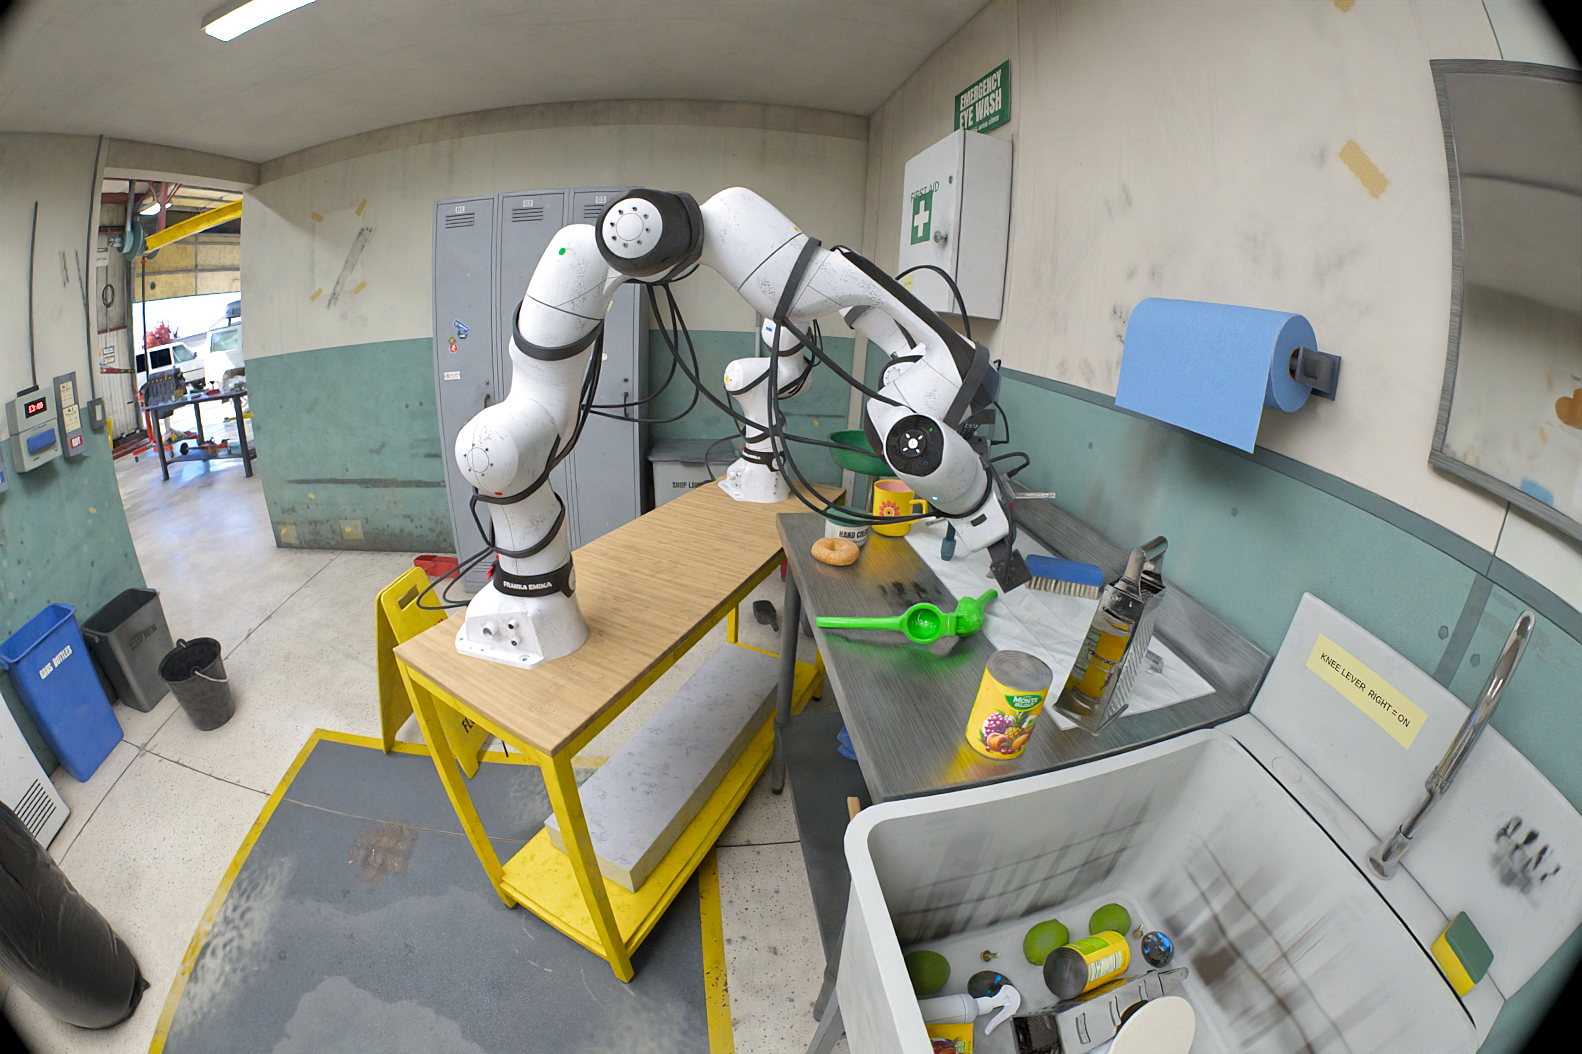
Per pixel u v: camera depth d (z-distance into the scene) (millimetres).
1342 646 430
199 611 1832
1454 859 178
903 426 592
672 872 1075
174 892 626
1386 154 279
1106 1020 375
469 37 1272
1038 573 914
